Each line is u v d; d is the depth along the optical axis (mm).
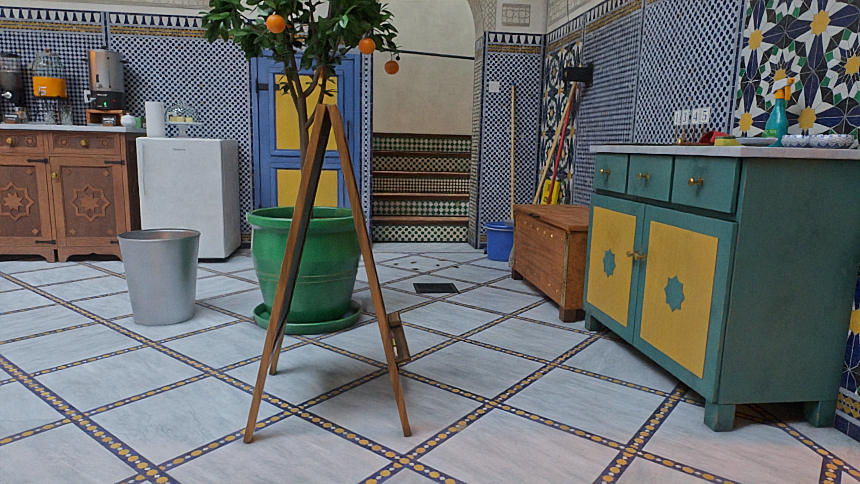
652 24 2840
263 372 1546
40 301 2886
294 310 2495
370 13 2370
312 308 2500
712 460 1553
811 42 1847
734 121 2222
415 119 6688
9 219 3703
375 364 2171
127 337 2397
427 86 6639
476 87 4620
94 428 1640
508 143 4552
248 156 4318
